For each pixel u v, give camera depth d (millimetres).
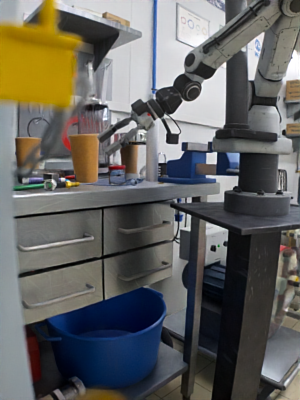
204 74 573
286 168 2922
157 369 1046
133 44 1439
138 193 760
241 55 613
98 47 1257
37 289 610
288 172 2971
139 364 955
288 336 1276
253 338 747
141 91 1510
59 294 648
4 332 146
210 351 1201
